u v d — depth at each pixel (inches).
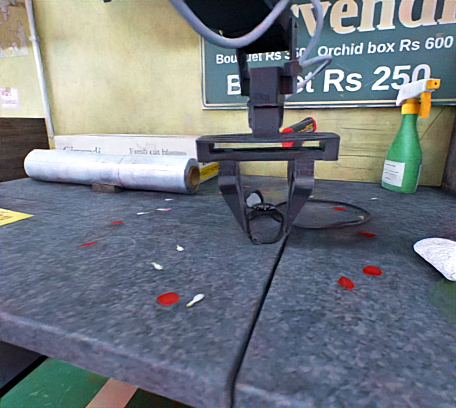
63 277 10.67
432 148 25.48
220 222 16.52
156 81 32.31
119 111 34.92
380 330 7.97
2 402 24.41
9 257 12.24
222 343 7.50
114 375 7.60
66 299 9.35
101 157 23.98
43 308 8.89
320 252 12.72
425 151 25.71
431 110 24.76
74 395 25.05
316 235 14.63
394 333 7.85
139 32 31.42
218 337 7.70
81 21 33.36
